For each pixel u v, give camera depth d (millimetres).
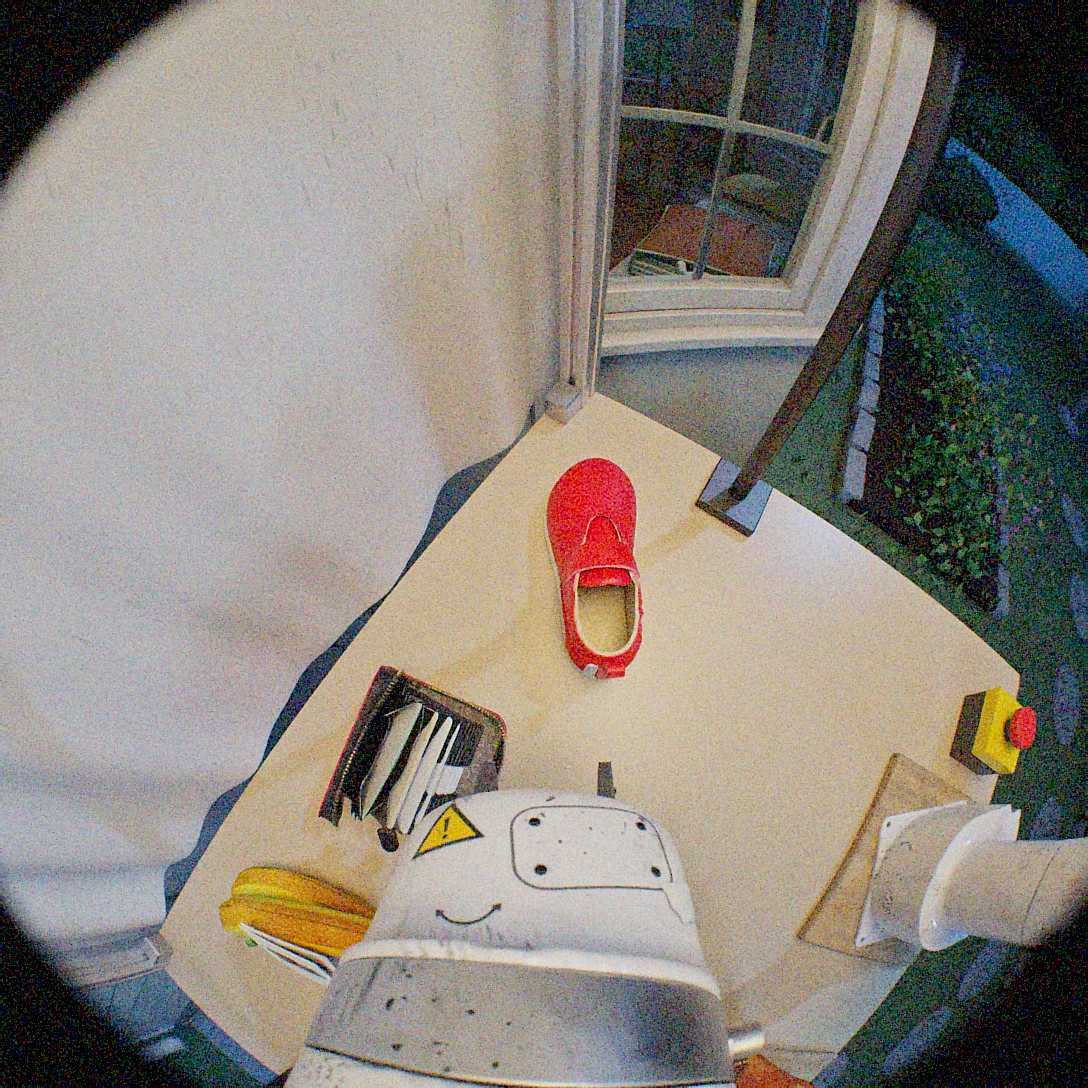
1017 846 111
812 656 318
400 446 296
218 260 111
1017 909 67
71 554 110
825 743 286
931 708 285
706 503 367
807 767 280
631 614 321
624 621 330
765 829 262
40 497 87
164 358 113
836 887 223
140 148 51
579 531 321
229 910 180
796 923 221
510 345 316
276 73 72
